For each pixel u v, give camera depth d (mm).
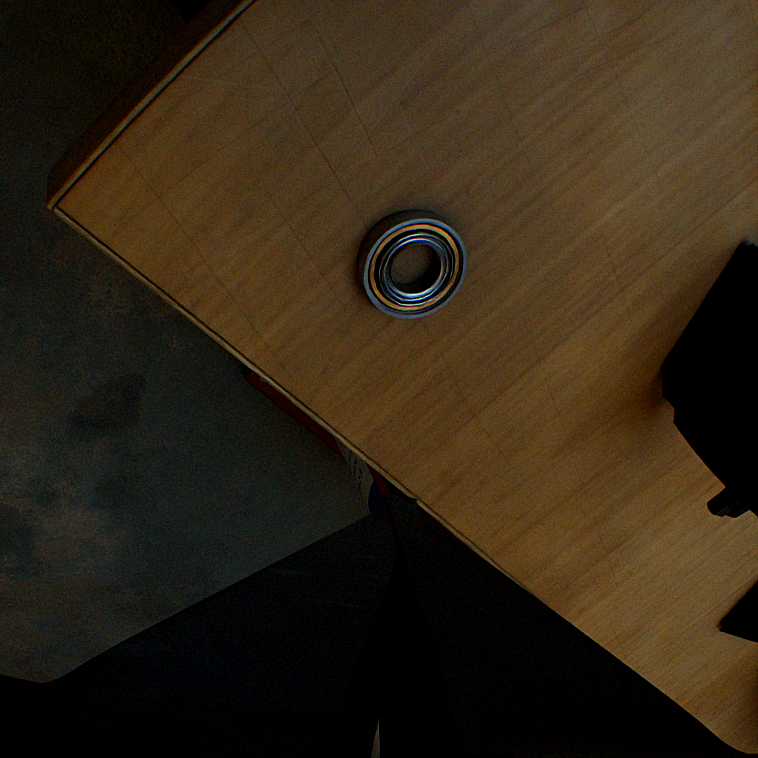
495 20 201
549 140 229
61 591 1294
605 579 372
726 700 487
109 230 209
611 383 298
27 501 1168
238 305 236
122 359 1076
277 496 1309
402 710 86
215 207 214
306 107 204
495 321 266
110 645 1403
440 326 261
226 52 188
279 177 214
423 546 88
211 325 237
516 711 58
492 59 208
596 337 282
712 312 281
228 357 1126
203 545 1326
